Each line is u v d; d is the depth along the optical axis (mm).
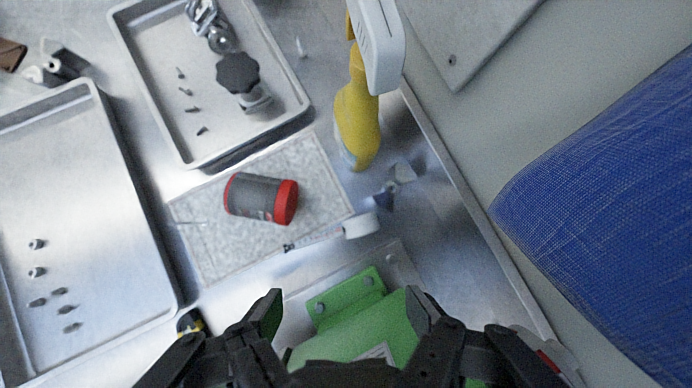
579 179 103
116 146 364
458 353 79
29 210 374
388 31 135
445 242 383
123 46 386
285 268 373
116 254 368
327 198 385
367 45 144
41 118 394
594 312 91
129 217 375
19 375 335
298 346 265
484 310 370
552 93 159
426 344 78
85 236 370
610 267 85
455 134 276
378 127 269
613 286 84
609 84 130
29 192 378
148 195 384
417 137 324
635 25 112
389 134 406
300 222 379
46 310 355
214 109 402
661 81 90
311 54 423
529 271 269
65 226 372
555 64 149
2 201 375
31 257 365
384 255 349
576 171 105
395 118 361
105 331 353
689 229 68
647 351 76
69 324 349
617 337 84
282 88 409
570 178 107
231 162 394
